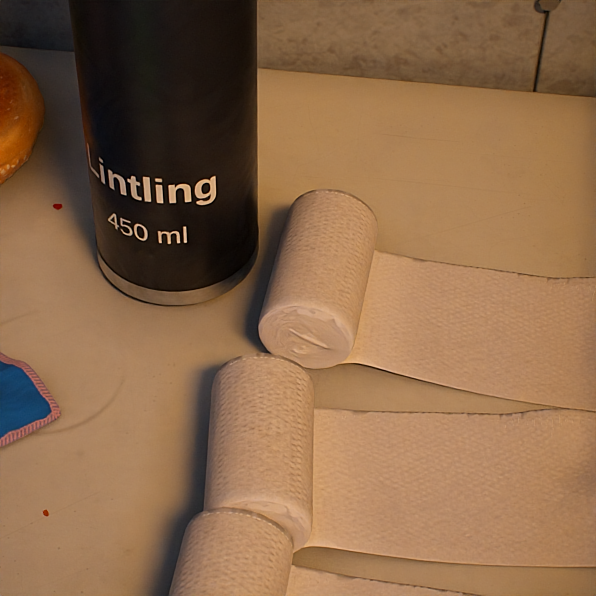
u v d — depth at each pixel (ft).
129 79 1.710
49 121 2.243
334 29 2.291
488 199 2.140
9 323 1.975
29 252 2.062
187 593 1.578
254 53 1.780
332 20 2.280
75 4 1.691
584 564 1.732
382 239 2.085
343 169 2.179
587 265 2.056
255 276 2.036
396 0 2.238
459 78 2.331
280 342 1.891
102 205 1.908
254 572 1.592
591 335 1.967
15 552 1.740
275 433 1.709
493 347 1.952
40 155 2.193
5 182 2.154
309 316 1.845
